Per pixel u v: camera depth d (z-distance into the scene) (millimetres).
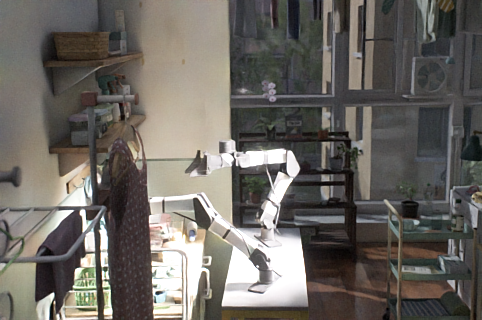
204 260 3545
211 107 3399
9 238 1205
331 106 5990
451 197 4678
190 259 3040
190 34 3333
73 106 2801
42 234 2359
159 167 3453
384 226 5871
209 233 3518
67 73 2507
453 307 4061
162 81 3374
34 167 2276
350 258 5493
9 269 2033
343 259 5470
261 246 2647
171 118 3408
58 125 2573
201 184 3471
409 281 4990
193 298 2641
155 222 3241
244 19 4431
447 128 6061
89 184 2915
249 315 2447
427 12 4844
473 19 4883
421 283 4951
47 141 2428
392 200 6152
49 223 2443
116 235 1815
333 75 5926
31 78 2258
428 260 4244
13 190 2071
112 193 1896
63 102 2648
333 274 5139
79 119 2448
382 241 5895
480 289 3866
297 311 2436
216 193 3480
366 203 6132
